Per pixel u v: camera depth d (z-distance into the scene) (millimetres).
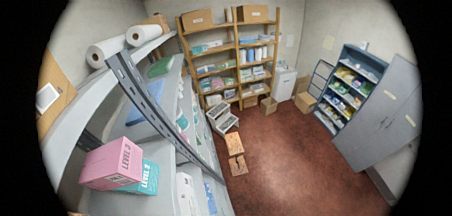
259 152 1788
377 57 733
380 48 650
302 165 1493
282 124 2125
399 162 473
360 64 1041
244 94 2280
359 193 861
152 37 584
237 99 2270
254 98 2436
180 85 1155
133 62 232
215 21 1491
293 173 1437
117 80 170
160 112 347
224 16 1468
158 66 845
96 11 298
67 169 139
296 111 2311
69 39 176
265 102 2398
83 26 239
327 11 1174
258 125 2187
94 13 288
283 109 2404
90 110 98
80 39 242
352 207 772
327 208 925
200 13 1108
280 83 2093
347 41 1114
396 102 493
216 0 1260
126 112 532
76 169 177
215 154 1723
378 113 745
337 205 896
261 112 2421
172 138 381
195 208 395
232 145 1093
